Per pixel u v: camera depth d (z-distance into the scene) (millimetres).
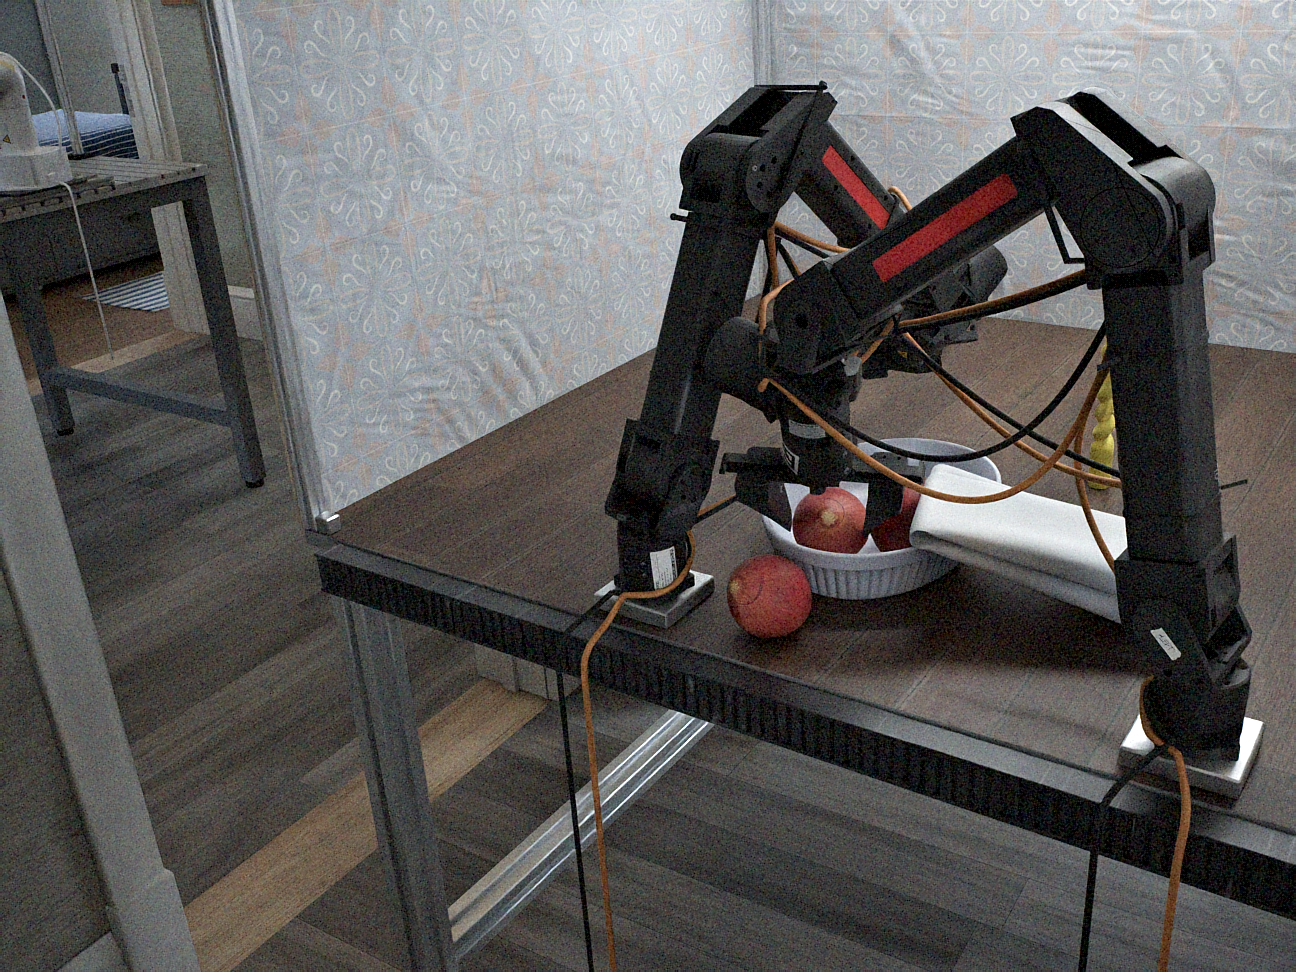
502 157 1486
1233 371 1589
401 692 1430
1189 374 791
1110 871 1958
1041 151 775
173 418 4102
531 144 1524
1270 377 1563
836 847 2047
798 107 1041
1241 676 858
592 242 1658
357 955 1898
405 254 1388
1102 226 767
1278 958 1781
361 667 1414
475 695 2508
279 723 2471
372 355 1377
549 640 1135
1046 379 1606
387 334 1389
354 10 1268
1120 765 897
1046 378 1609
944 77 1760
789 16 1857
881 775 971
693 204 1064
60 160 2904
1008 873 1968
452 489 1411
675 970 1831
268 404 4166
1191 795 863
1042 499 1093
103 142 5739
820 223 1955
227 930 1956
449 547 1280
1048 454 1394
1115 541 1054
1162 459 813
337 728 2443
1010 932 1857
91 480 3666
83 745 1590
